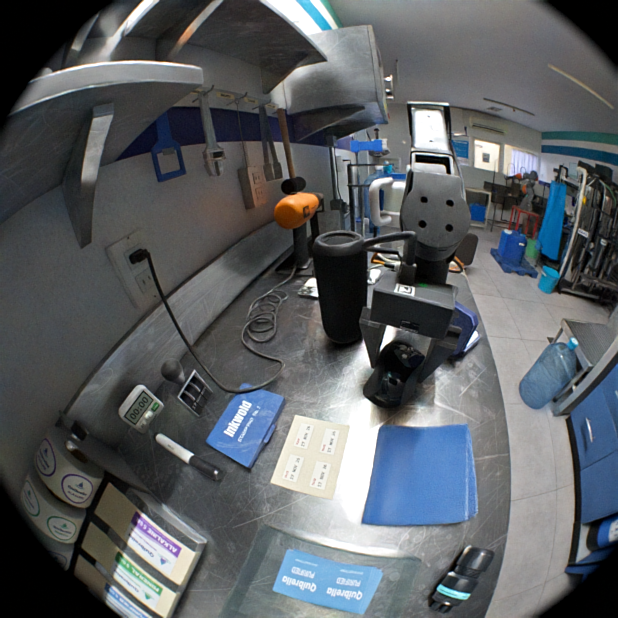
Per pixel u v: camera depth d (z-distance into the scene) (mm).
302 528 147
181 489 168
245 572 92
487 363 292
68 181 84
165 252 324
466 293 450
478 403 242
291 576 92
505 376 1072
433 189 152
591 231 1055
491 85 1468
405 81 2231
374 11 557
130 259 226
